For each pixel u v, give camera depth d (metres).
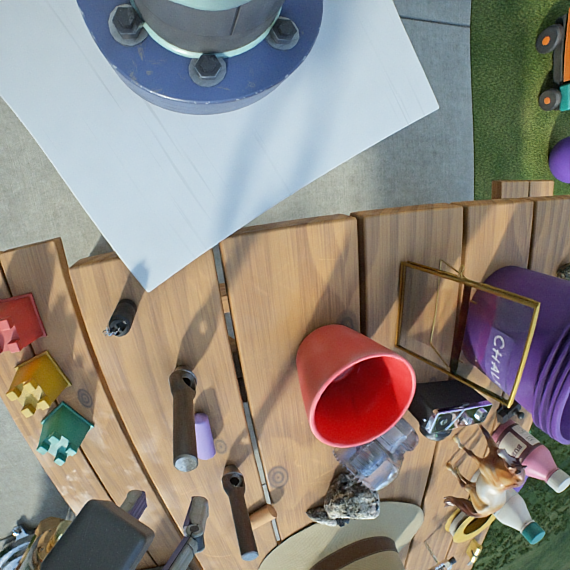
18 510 1.148
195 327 0.329
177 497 0.400
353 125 0.284
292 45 0.205
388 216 0.347
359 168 1.081
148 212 0.262
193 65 0.194
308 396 0.291
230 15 0.141
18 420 0.598
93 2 0.165
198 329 0.331
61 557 0.078
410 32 0.956
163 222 0.269
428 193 1.184
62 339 0.576
